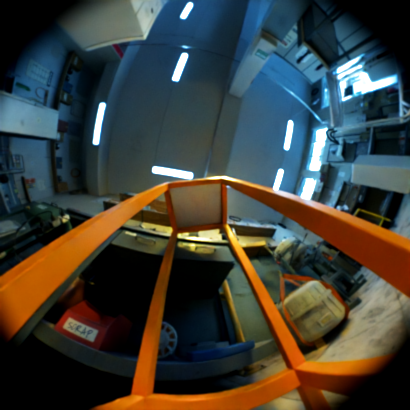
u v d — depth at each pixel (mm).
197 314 642
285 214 146
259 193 222
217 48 1375
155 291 253
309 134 2592
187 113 2252
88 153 1790
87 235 83
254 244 1185
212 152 2335
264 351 146
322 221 80
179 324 527
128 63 1182
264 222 3353
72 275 199
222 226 666
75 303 193
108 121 1770
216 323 580
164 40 1063
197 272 589
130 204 195
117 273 763
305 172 2955
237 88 1539
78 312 141
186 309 669
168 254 428
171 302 700
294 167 3156
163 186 453
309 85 1833
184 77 1782
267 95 2135
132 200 206
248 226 2177
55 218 355
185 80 1828
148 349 96
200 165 2832
